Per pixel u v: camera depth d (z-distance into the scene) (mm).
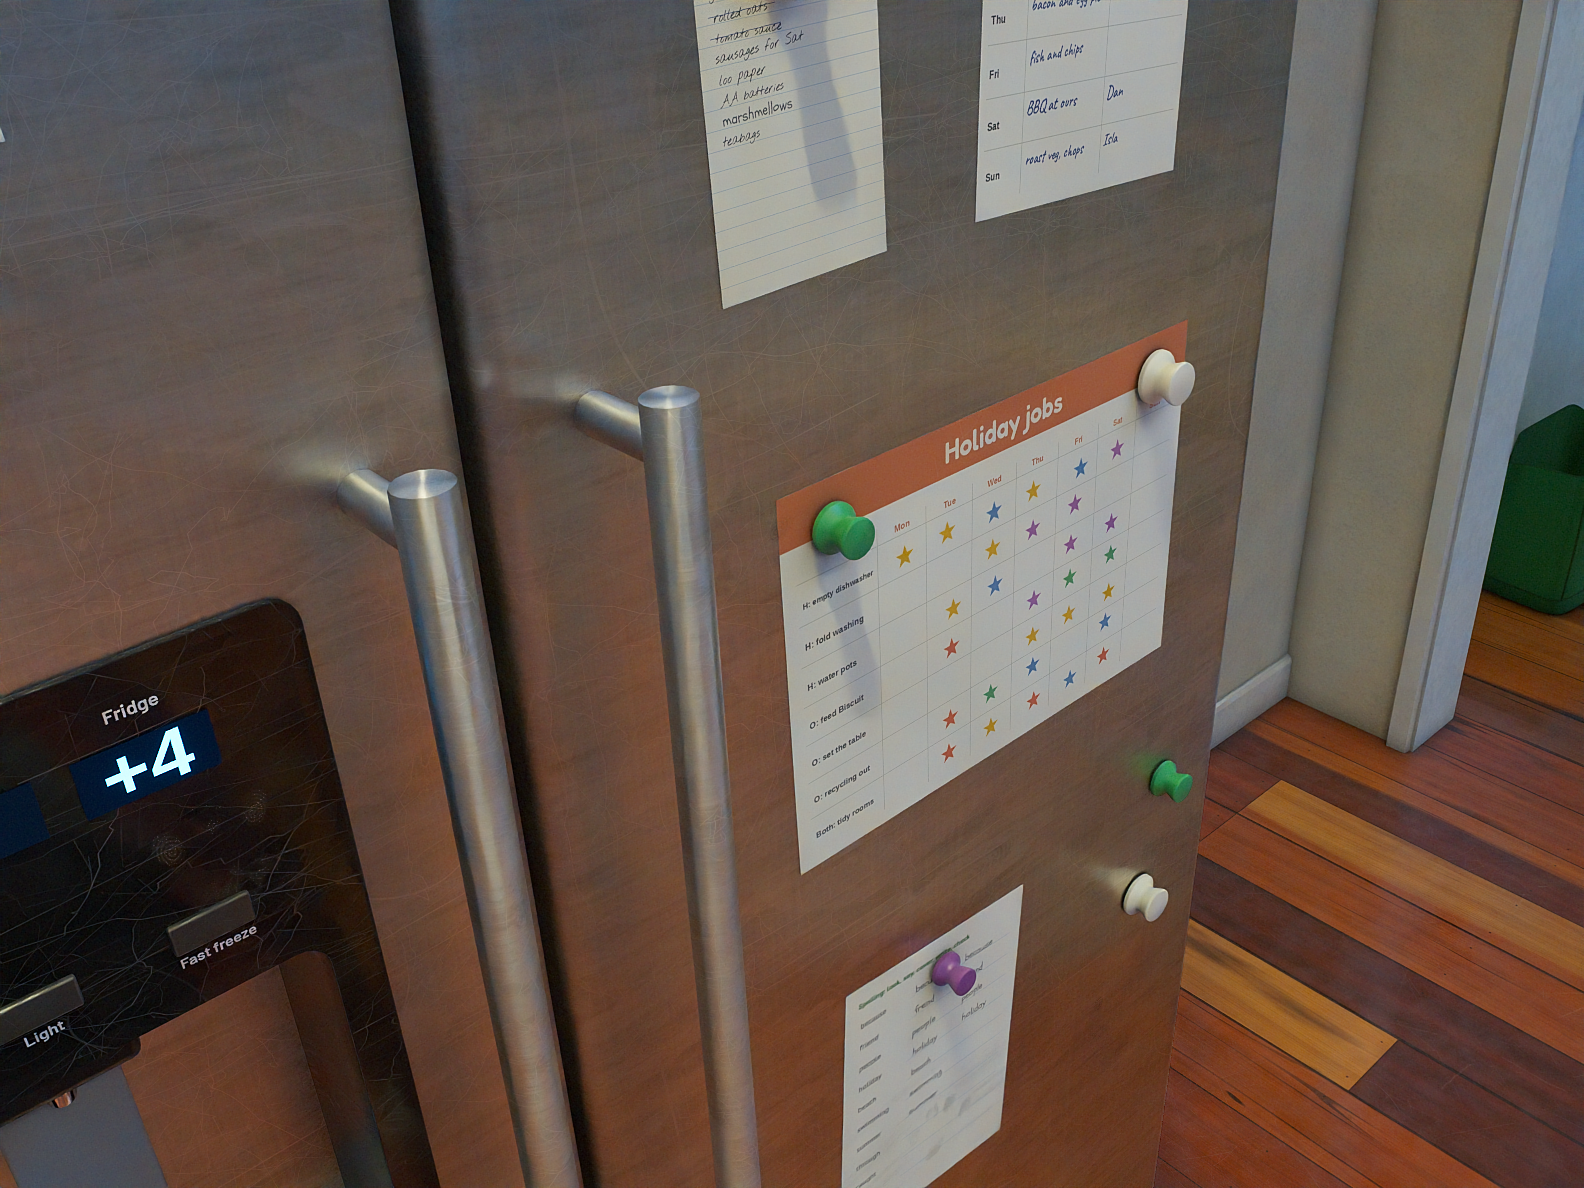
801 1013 782
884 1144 890
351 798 538
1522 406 3108
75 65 392
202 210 429
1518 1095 1934
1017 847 871
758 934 732
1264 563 2555
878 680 724
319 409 476
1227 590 935
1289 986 2129
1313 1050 2022
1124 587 848
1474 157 2151
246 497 470
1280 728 2690
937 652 748
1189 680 942
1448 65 2131
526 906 535
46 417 420
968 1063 925
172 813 488
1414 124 2202
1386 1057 2004
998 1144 995
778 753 693
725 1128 674
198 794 493
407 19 462
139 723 469
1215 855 2390
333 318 468
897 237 625
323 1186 676
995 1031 934
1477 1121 1901
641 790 640
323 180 450
